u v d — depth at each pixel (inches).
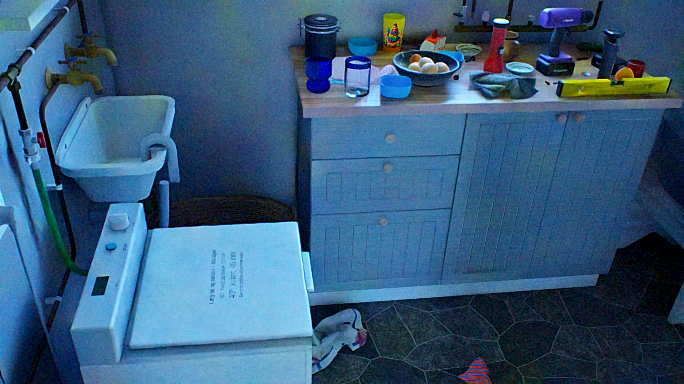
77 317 46.11
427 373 83.10
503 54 86.53
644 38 97.88
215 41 88.79
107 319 46.05
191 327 49.33
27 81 54.96
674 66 101.39
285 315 50.87
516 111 76.37
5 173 49.23
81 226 69.95
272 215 101.58
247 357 48.86
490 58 82.69
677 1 95.21
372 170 79.53
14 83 48.47
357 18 89.83
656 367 85.25
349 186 80.37
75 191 68.23
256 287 53.70
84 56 67.55
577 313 94.11
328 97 74.89
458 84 79.92
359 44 89.73
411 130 77.14
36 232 55.59
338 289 89.71
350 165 78.67
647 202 97.25
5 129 49.60
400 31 88.04
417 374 82.90
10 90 48.56
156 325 49.38
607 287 99.57
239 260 56.80
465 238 87.81
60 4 65.57
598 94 78.35
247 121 96.24
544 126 79.51
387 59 87.01
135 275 54.56
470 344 87.90
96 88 61.49
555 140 80.91
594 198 87.12
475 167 81.47
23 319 51.57
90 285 49.20
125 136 76.21
